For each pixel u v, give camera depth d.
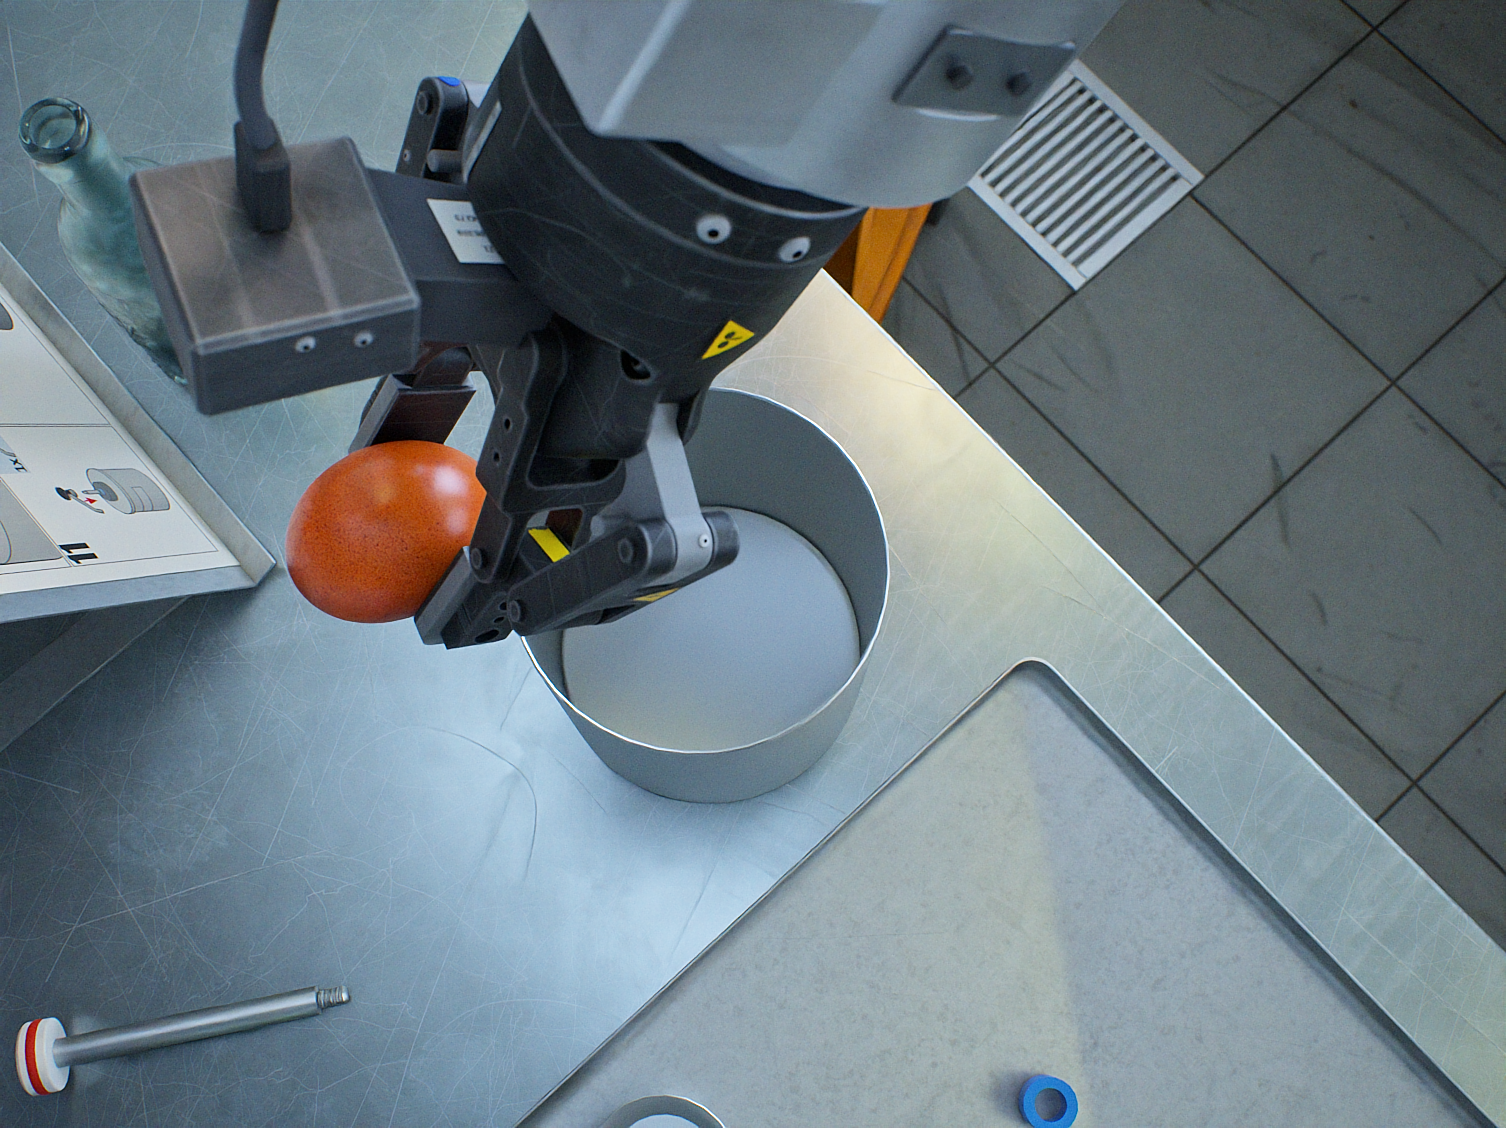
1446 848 1.597
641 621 0.723
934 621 0.725
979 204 1.773
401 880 0.698
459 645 0.402
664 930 0.692
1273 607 1.658
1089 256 1.757
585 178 0.292
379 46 0.799
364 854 0.701
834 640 0.720
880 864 0.697
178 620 0.727
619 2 0.226
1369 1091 0.672
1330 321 1.737
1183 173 1.777
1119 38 1.823
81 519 0.668
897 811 0.702
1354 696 1.635
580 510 0.379
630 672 0.717
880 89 0.255
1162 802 0.700
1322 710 1.632
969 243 1.762
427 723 0.715
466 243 0.316
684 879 0.698
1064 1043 0.678
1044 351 1.730
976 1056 0.677
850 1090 0.674
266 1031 0.683
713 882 0.697
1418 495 1.687
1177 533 1.679
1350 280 1.748
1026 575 0.730
